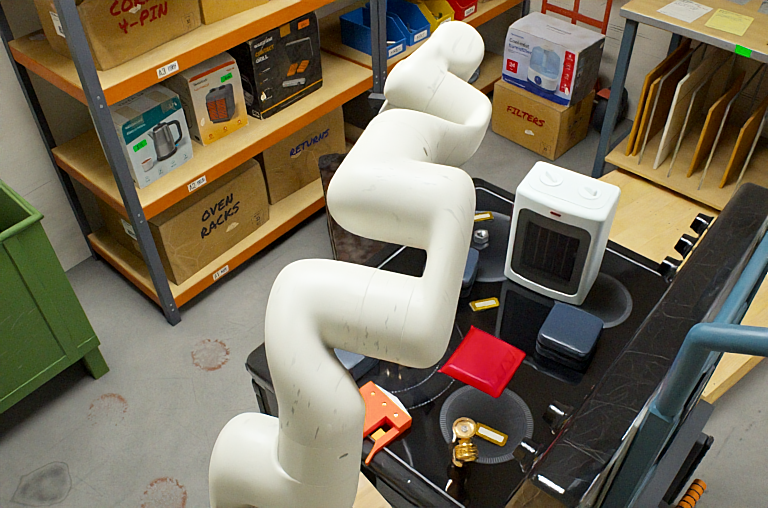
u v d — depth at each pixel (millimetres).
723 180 2677
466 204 615
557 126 3082
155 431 2162
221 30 2096
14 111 2256
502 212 1531
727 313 812
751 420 2123
